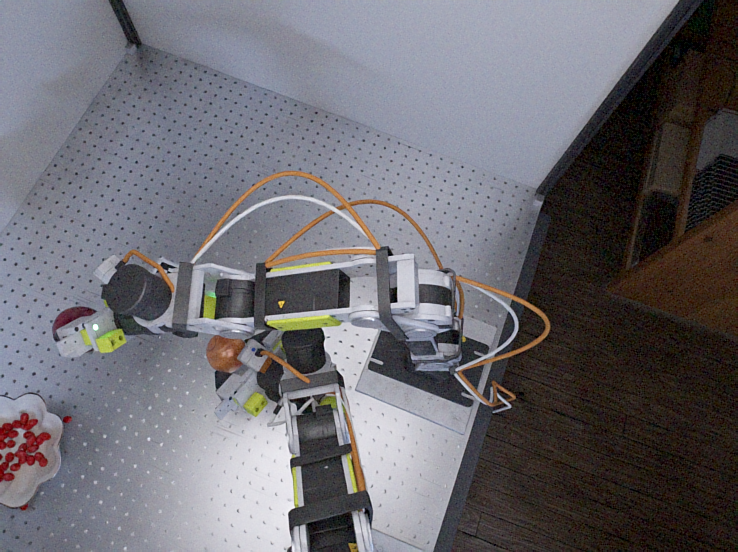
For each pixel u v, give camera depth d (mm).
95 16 1107
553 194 2215
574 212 2192
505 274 1113
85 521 921
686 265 1731
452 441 998
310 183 1158
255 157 1172
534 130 1020
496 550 1764
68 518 922
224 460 966
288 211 1134
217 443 974
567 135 998
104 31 1148
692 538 1808
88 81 1159
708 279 1760
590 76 860
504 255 1127
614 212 2202
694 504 1844
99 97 1201
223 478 956
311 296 637
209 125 1192
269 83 1206
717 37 1949
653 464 1881
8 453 927
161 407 990
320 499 598
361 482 600
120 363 1012
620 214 2201
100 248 1084
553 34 816
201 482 952
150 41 1235
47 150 1119
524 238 1142
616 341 2021
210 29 1114
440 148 1183
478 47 893
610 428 1914
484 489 1824
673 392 1969
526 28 825
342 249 626
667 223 2004
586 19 774
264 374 830
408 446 990
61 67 1070
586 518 1811
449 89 1007
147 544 915
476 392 897
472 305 1087
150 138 1173
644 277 1891
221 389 835
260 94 1226
